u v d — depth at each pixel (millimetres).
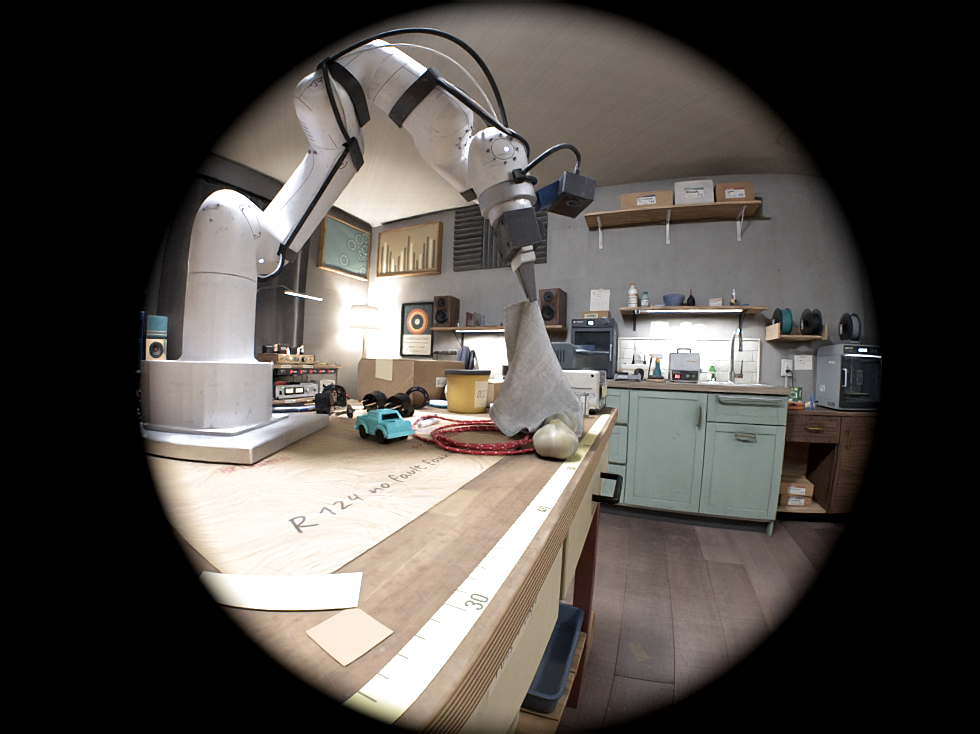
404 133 1951
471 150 398
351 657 91
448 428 481
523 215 401
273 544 152
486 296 2951
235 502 193
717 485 1784
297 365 2177
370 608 117
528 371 435
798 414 1737
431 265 3103
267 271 435
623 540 1737
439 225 3065
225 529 158
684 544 1669
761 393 1680
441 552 162
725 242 2226
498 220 424
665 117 1707
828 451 1744
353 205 2942
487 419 570
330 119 357
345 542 163
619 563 1515
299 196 444
